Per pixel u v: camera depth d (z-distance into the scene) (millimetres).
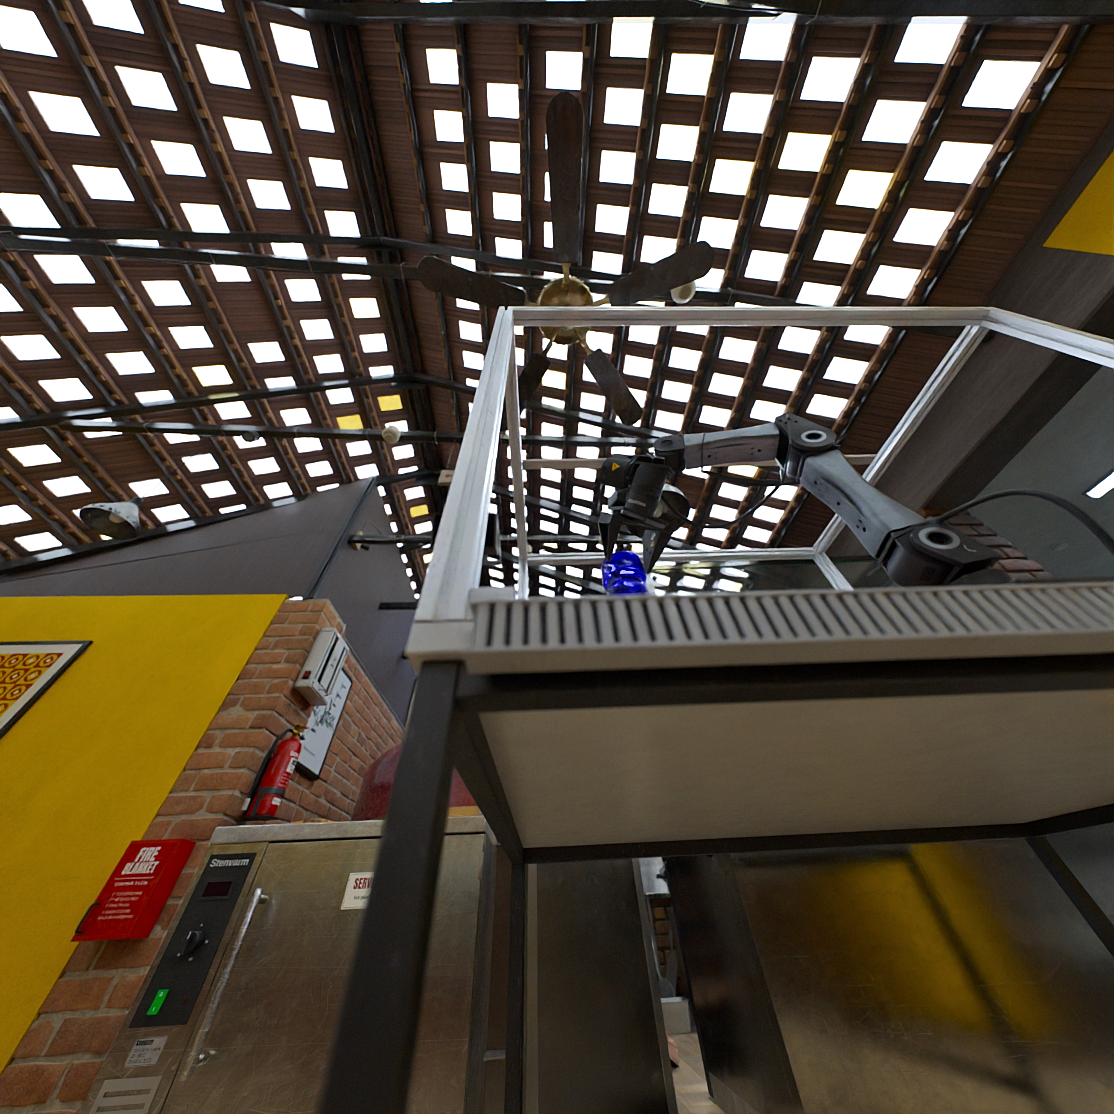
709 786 595
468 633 289
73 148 2064
